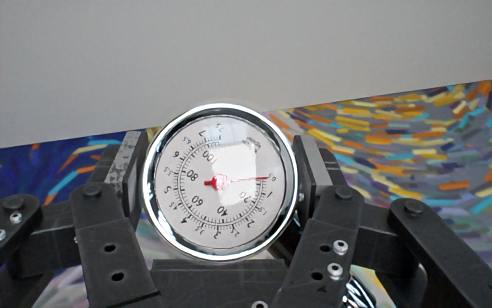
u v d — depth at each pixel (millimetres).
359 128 529
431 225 113
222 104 147
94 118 482
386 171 486
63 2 376
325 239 99
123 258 90
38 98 445
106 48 420
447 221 447
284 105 539
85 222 108
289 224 155
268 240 143
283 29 453
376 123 536
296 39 466
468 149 514
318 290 85
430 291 104
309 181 133
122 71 444
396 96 570
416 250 108
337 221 113
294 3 432
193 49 444
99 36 409
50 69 423
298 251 95
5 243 101
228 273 96
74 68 428
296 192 146
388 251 120
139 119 499
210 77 477
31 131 475
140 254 92
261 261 101
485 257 422
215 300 89
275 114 538
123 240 95
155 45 430
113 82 452
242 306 88
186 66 458
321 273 89
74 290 383
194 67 462
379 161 496
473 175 488
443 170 491
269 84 506
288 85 515
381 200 460
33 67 417
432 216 117
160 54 439
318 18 453
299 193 146
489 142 523
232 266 100
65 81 437
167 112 501
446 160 501
